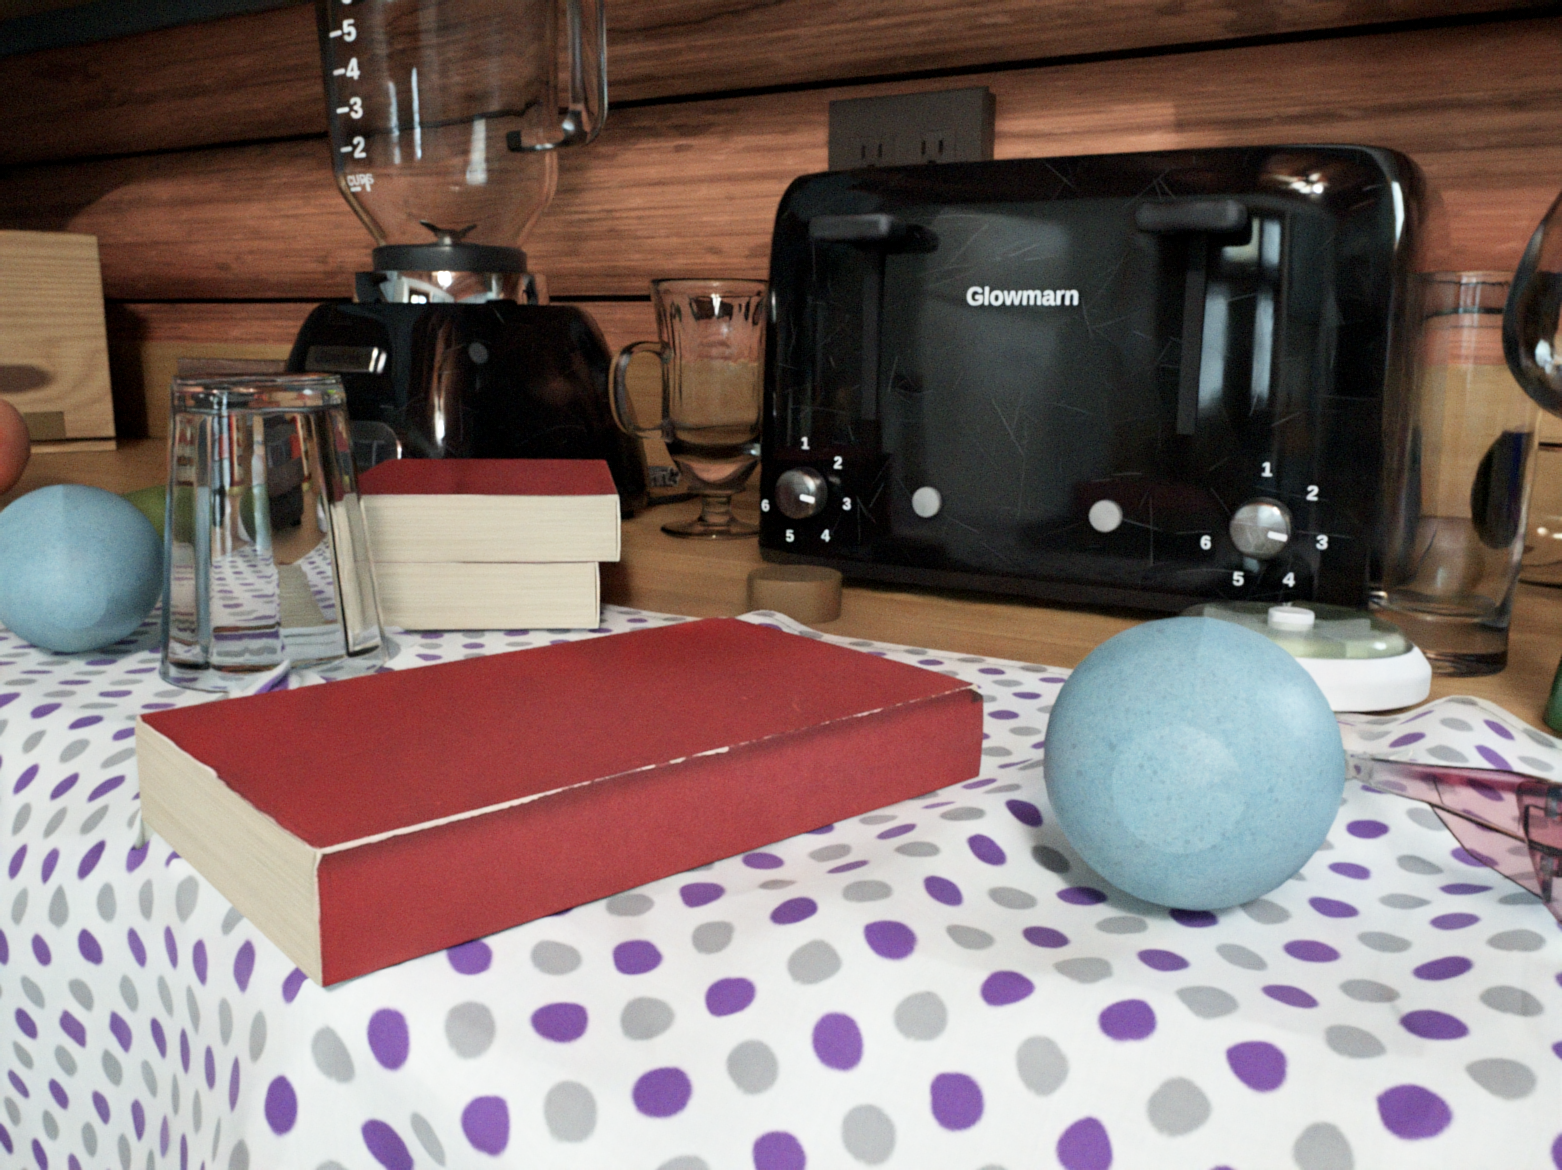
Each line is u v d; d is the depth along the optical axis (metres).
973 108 0.867
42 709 0.408
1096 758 0.251
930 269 0.567
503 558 0.512
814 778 0.309
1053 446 0.551
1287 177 0.497
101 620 0.449
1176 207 0.487
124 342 1.400
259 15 1.243
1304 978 0.246
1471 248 0.762
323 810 0.251
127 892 0.313
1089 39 0.861
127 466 1.121
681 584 0.626
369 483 0.544
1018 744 0.385
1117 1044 0.228
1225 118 0.816
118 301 1.501
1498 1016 0.224
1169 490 0.530
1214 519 0.523
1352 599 0.515
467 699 0.327
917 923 0.257
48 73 1.427
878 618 0.556
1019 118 0.885
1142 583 0.541
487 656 0.370
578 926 0.266
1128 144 0.846
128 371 1.400
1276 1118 0.211
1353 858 0.303
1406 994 0.237
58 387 1.210
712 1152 0.224
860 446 0.595
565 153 1.084
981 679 0.453
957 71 0.934
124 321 1.452
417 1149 0.240
